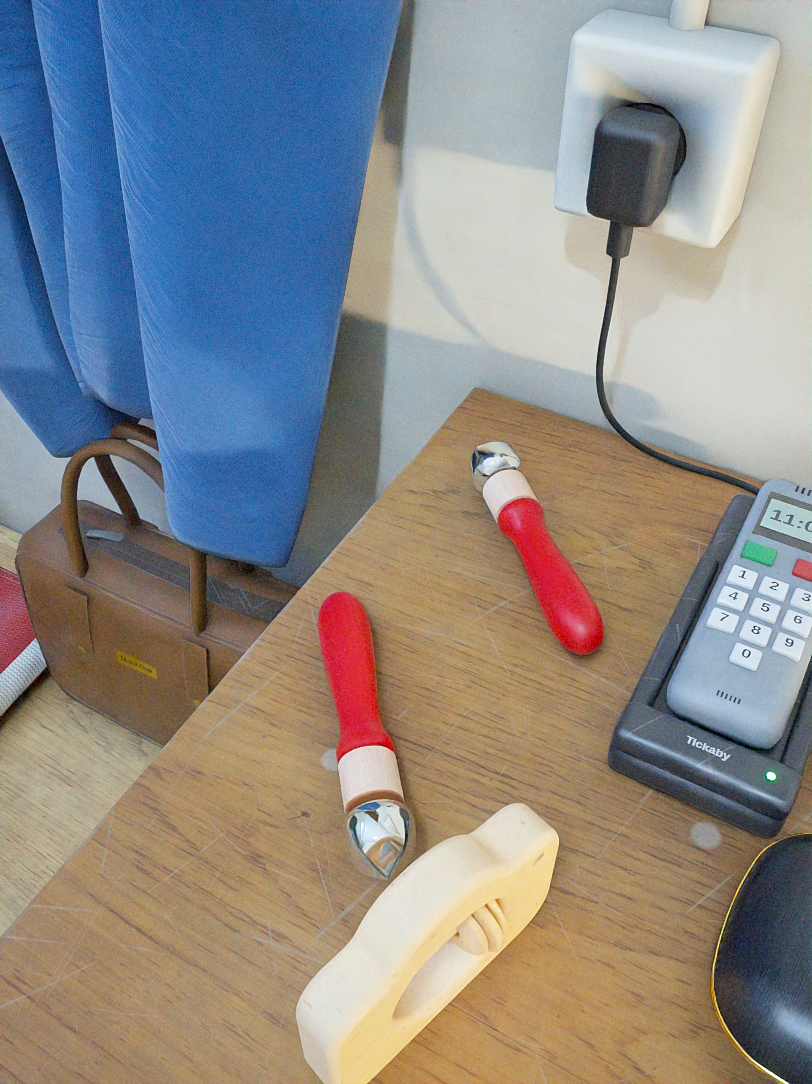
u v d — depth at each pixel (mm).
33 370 658
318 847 415
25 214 594
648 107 437
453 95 527
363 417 718
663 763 414
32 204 562
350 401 714
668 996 373
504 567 528
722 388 556
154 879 405
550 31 481
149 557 801
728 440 576
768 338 524
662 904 398
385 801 399
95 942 387
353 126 504
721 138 431
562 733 455
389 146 566
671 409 582
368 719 433
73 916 394
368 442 732
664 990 375
